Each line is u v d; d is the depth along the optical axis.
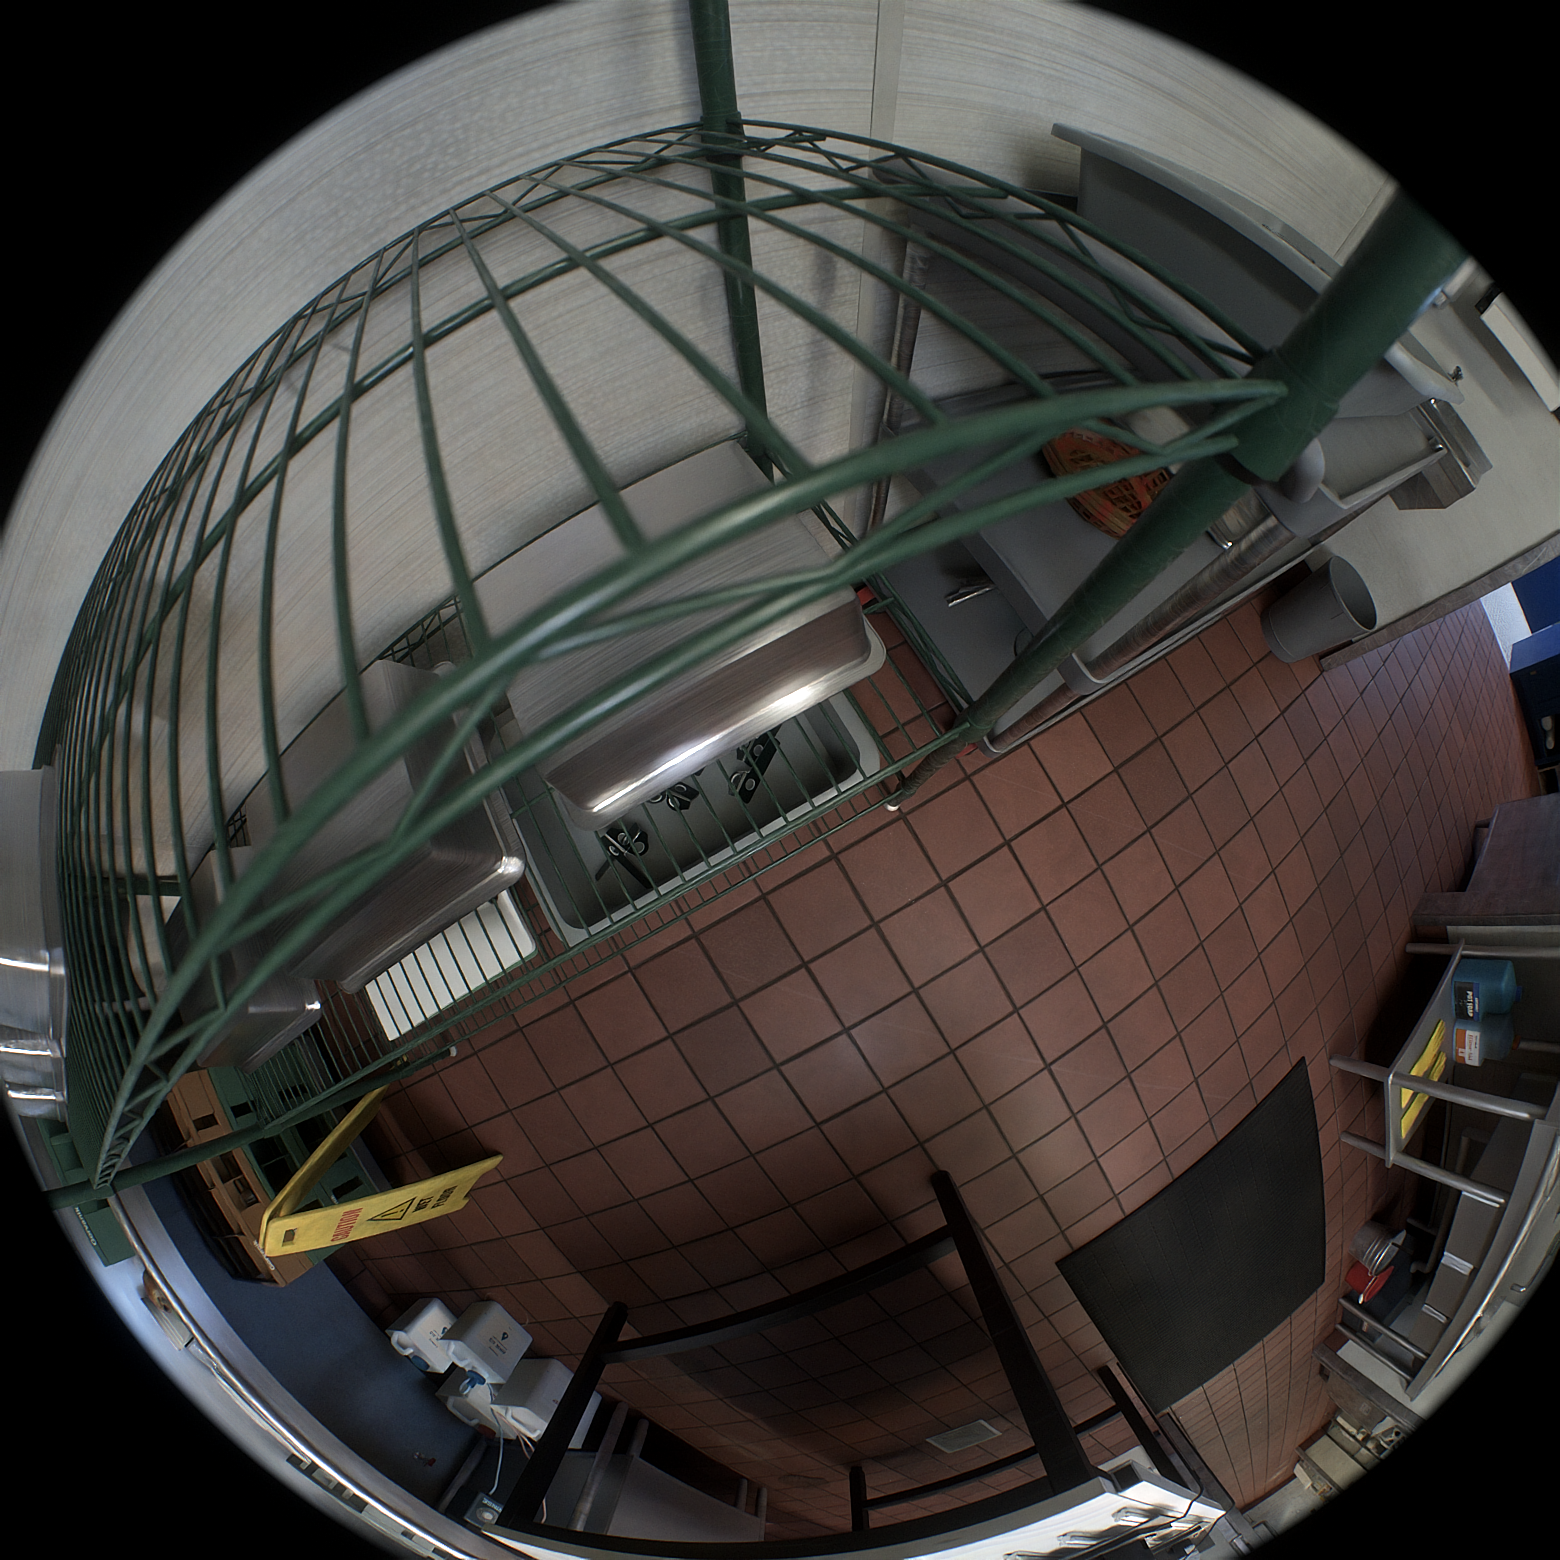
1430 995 0.916
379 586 0.402
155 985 0.481
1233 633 1.086
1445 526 0.453
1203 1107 0.938
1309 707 1.064
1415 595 0.650
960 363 0.527
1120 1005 0.975
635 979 0.985
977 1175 0.932
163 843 0.350
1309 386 0.066
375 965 0.416
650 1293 0.880
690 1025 0.974
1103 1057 0.961
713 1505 0.524
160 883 0.366
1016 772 1.035
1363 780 1.039
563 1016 0.971
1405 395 0.148
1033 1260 0.894
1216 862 1.012
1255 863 1.011
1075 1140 0.936
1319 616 0.858
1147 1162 0.923
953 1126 0.947
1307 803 1.030
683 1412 0.805
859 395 0.530
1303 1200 0.865
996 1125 0.947
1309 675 1.077
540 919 0.996
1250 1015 0.965
